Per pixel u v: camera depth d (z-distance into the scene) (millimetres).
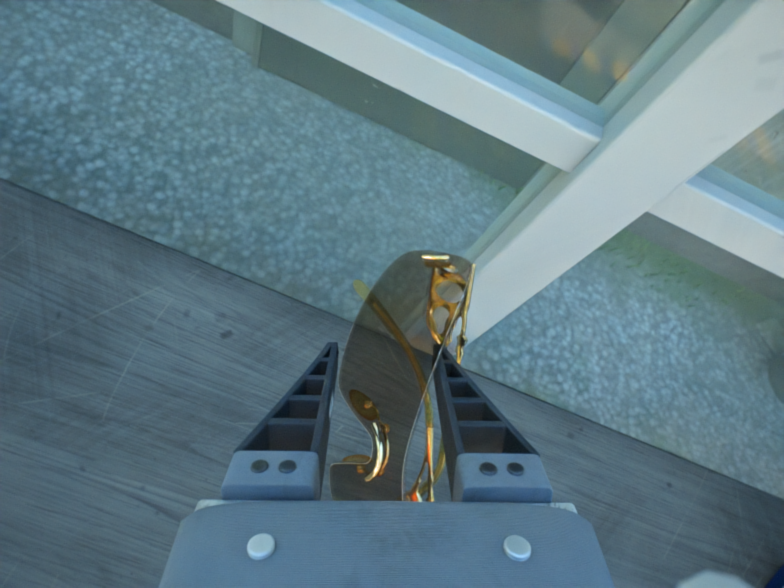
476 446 153
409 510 116
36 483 279
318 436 142
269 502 119
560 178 256
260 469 129
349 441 342
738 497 423
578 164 241
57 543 271
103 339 320
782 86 180
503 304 344
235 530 111
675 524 394
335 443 338
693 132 203
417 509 117
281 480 127
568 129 227
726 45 173
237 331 349
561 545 110
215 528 112
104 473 291
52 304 319
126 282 339
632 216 248
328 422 164
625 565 367
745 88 184
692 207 244
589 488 384
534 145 239
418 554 106
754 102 187
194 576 101
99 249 343
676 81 189
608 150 221
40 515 274
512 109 226
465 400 162
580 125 227
